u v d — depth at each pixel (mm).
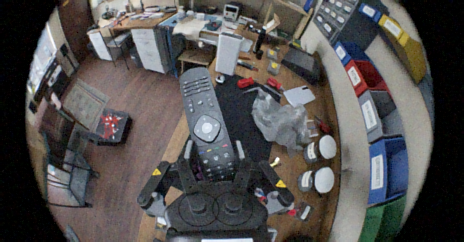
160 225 200
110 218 590
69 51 887
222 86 421
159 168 109
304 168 334
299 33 945
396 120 116
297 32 991
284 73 522
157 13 961
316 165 344
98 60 1501
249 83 423
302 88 486
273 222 249
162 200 83
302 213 259
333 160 344
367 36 204
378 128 114
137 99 1299
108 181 795
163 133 1185
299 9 747
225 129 171
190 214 72
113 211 653
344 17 253
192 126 167
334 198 258
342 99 394
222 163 159
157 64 1354
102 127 932
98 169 806
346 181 255
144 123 1189
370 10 88
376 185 79
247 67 485
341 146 340
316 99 488
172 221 63
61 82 824
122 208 715
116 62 1527
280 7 960
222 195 92
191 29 882
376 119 122
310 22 798
